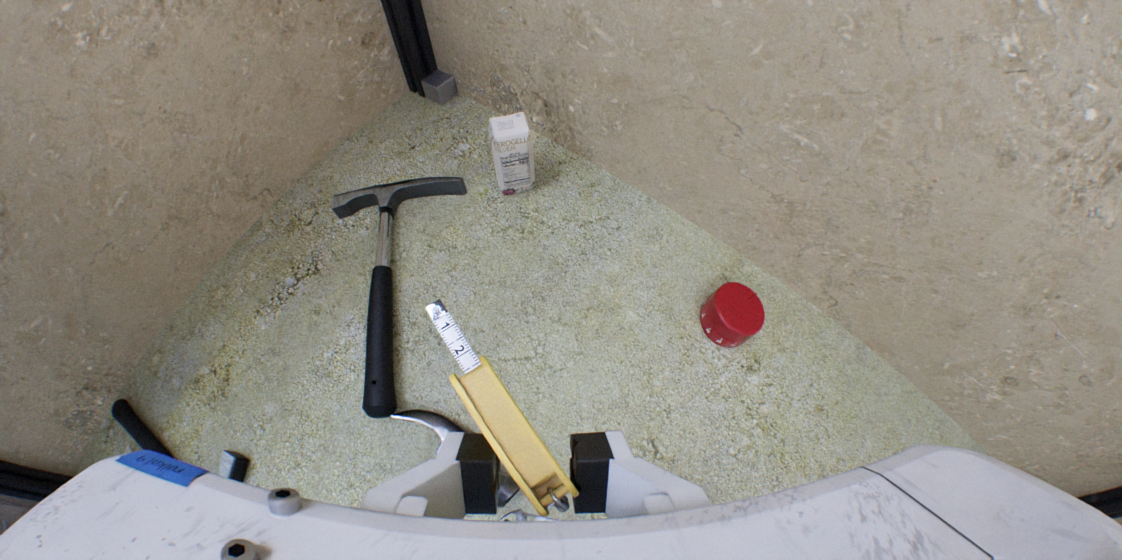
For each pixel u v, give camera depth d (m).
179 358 0.378
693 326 0.395
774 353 0.377
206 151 0.352
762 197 0.351
